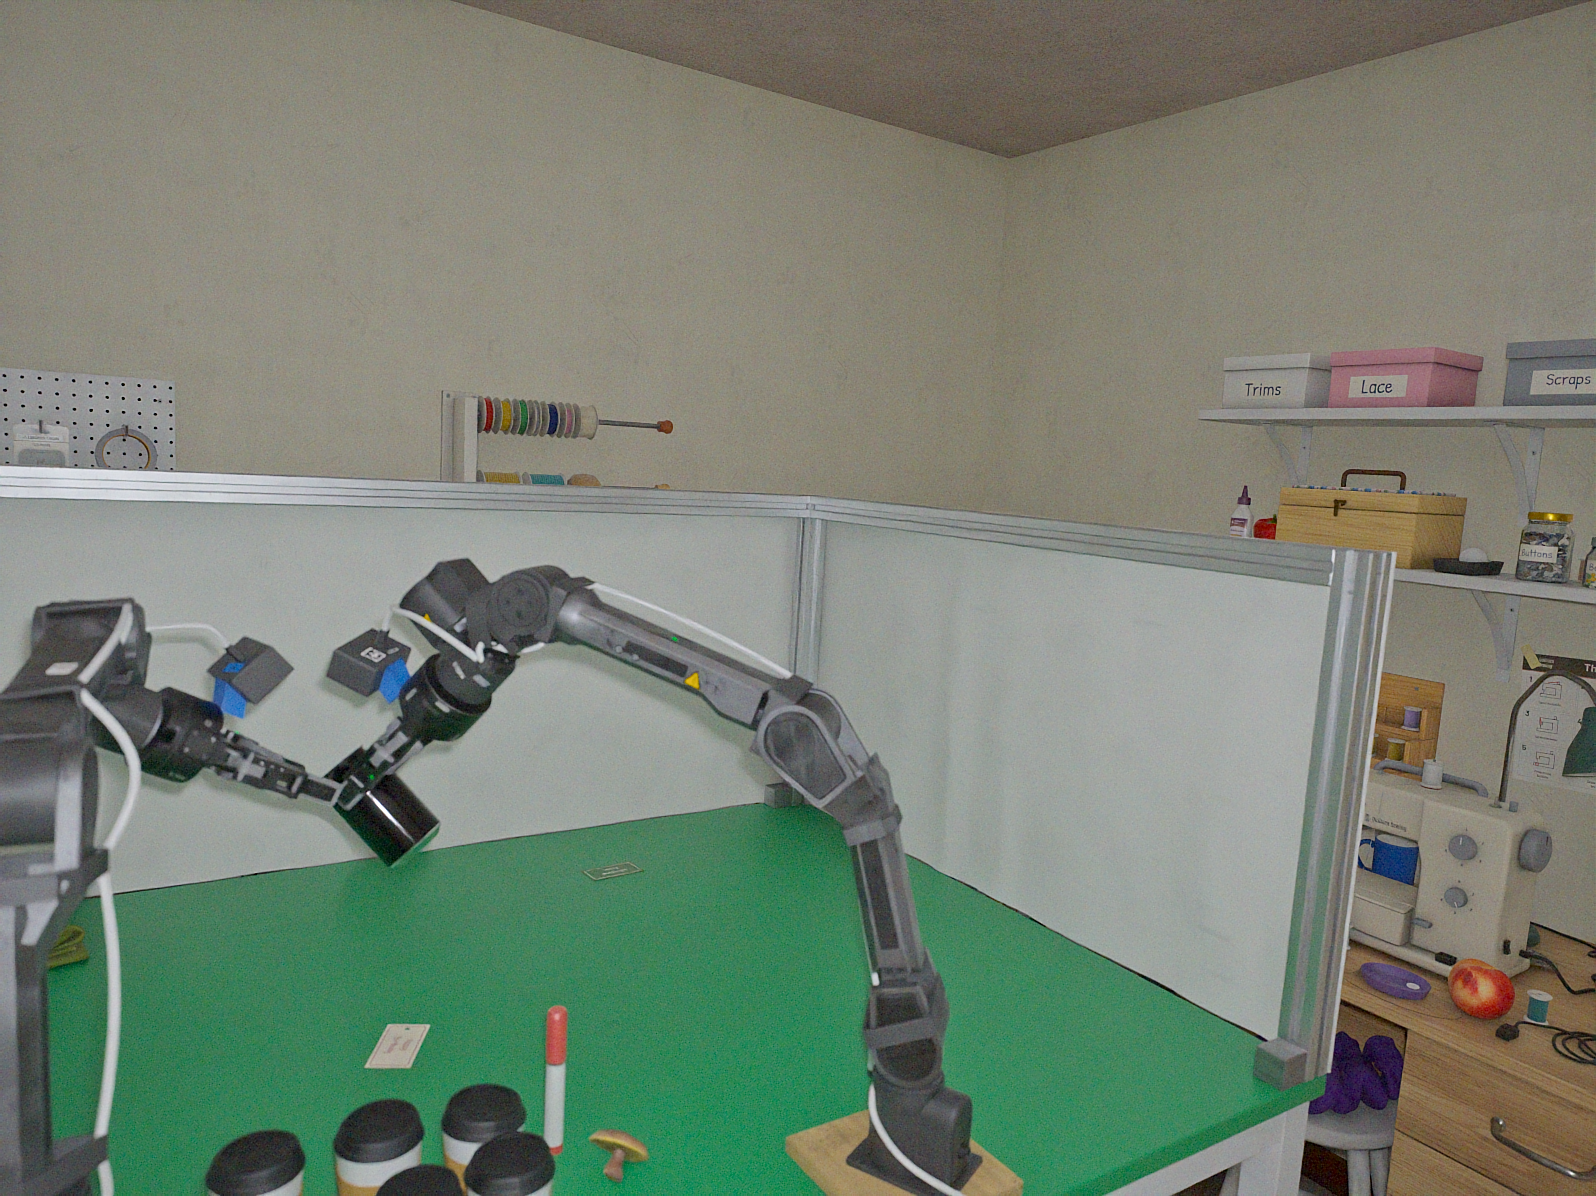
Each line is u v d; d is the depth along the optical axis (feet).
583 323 8.267
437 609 3.285
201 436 6.958
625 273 8.400
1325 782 3.834
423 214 7.521
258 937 4.552
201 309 6.862
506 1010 4.077
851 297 9.602
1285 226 8.109
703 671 3.136
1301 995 3.928
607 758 6.129
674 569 6.188
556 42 7.867
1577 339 5.973
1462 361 6.788
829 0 7.083
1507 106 6.865
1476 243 7.033
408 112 7.379
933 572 5.757
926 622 5.813
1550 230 6.687
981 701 5.475
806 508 6.488
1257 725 4.184
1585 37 6.511
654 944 4.697
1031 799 5.207
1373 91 7.551
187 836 5.022
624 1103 3.536
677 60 8.313
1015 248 10.361
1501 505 6.950
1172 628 4.508
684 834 6.085
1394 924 6.088
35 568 4.575
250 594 5.037
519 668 5.772
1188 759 4.458
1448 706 7.243
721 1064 3.796
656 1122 3.445
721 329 8.929
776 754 3.052
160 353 6.772
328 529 5.172
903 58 8.011
